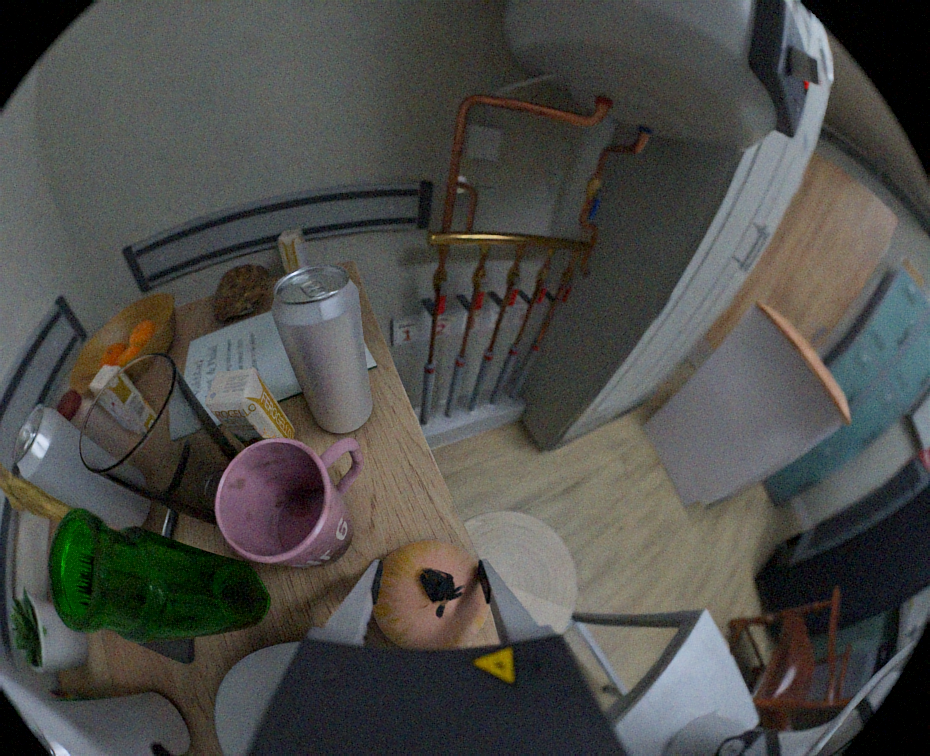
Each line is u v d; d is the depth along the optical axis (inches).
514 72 11.05
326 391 8.19
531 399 44.51
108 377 5.84
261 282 14.21
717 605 26.77
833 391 12.92
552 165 18.74
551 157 18.03
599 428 47.60
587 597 30.23
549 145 16.98
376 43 7.57
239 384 6.68
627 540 35.84
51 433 2.54
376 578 5.48
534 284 30.77
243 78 6.24
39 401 4.38
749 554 32.37
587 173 20.08
